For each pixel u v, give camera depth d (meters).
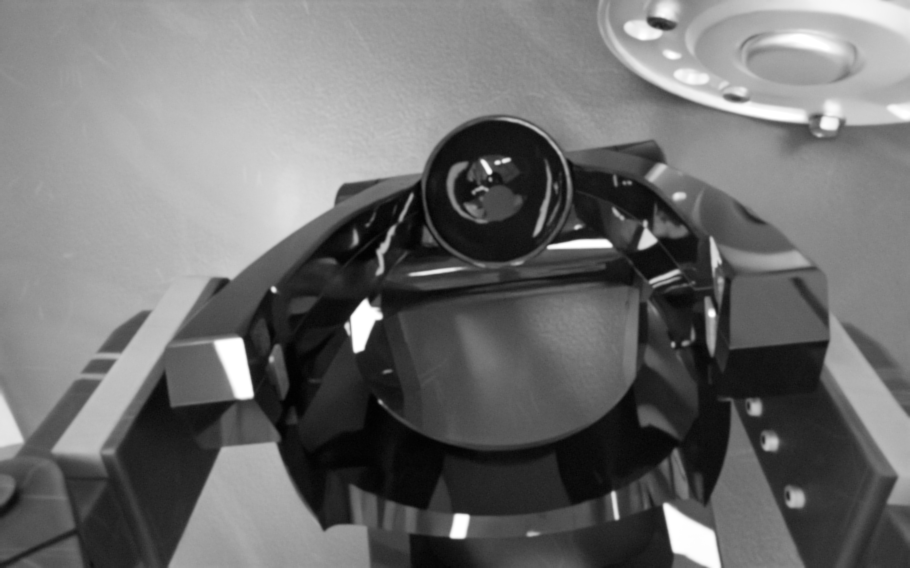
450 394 0.208
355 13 0.221
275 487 0.213
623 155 0.160
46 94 0.233
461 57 0.216
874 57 0.150
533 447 0.118
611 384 0.203
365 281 0.132
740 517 0.196
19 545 0.063
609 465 0.102
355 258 0.133
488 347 0.208
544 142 0.172
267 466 0.214
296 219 0.218
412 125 0.216
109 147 0.229
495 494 0.107
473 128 0.175
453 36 0.217
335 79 0.220
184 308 0.095
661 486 0.091
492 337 0.208
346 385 0.105
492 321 0.209
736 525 0.196
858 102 0.178
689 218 0.098
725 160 0.206
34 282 0.229
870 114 0.183
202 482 0.096
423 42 0.218
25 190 0.232
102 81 0.231
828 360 0.085
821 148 0.203
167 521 0.086
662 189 0.119
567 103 0.212
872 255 0.199
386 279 0.173
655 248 0.113
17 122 0.234
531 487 0.108
